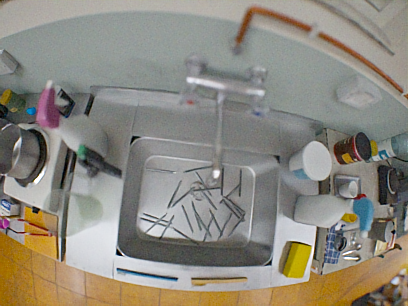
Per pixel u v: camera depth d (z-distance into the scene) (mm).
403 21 132
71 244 414
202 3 227
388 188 515
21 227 390
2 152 319
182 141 525
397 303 873
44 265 1028
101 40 307
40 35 249
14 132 345
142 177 653
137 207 621
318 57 291
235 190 683
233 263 482
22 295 862
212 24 270
